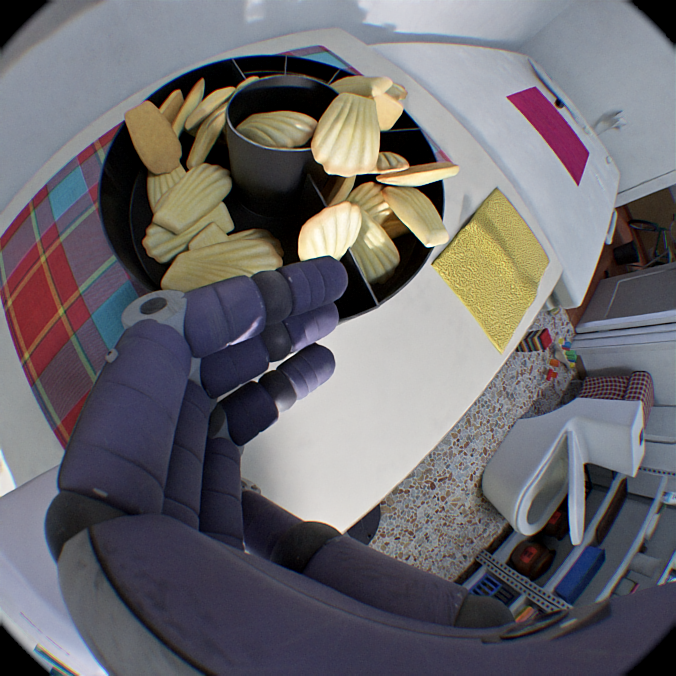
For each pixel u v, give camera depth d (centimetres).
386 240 22.8
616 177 58.4
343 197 22.1
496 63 44.2
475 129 36.0
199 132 19.7
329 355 10.7
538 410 145.3
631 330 113.6
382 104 18.8
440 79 35.9
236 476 7.6
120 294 21.0
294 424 24.6
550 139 43.9
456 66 38.2
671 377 84.4
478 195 32.3
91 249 20.2
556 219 39.3
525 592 82.3
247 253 18.7
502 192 33.7
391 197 22.3
